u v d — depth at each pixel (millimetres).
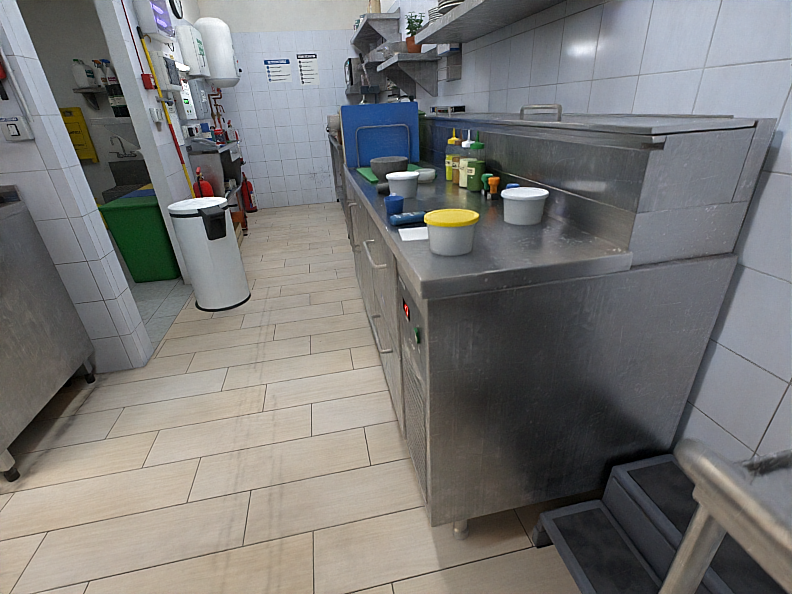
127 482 1415
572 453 1032
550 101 1489
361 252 1947
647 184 751
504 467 1001
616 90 1166
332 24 4633
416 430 1058
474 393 869
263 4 4425
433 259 816
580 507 1101
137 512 1305
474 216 821
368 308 1990
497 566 1094
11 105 1503
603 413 987
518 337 825
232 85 4119
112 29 2335
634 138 753
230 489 1366
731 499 250
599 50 1211
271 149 5079
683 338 927
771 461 351
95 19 4198
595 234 898
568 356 878
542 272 767
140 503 1335
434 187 1513
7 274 1499
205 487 1379
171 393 1861
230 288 2596
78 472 1468
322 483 1368
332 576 1094
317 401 1754
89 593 1088
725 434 974
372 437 1546
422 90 3096
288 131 5028
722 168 769
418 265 790
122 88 2465
